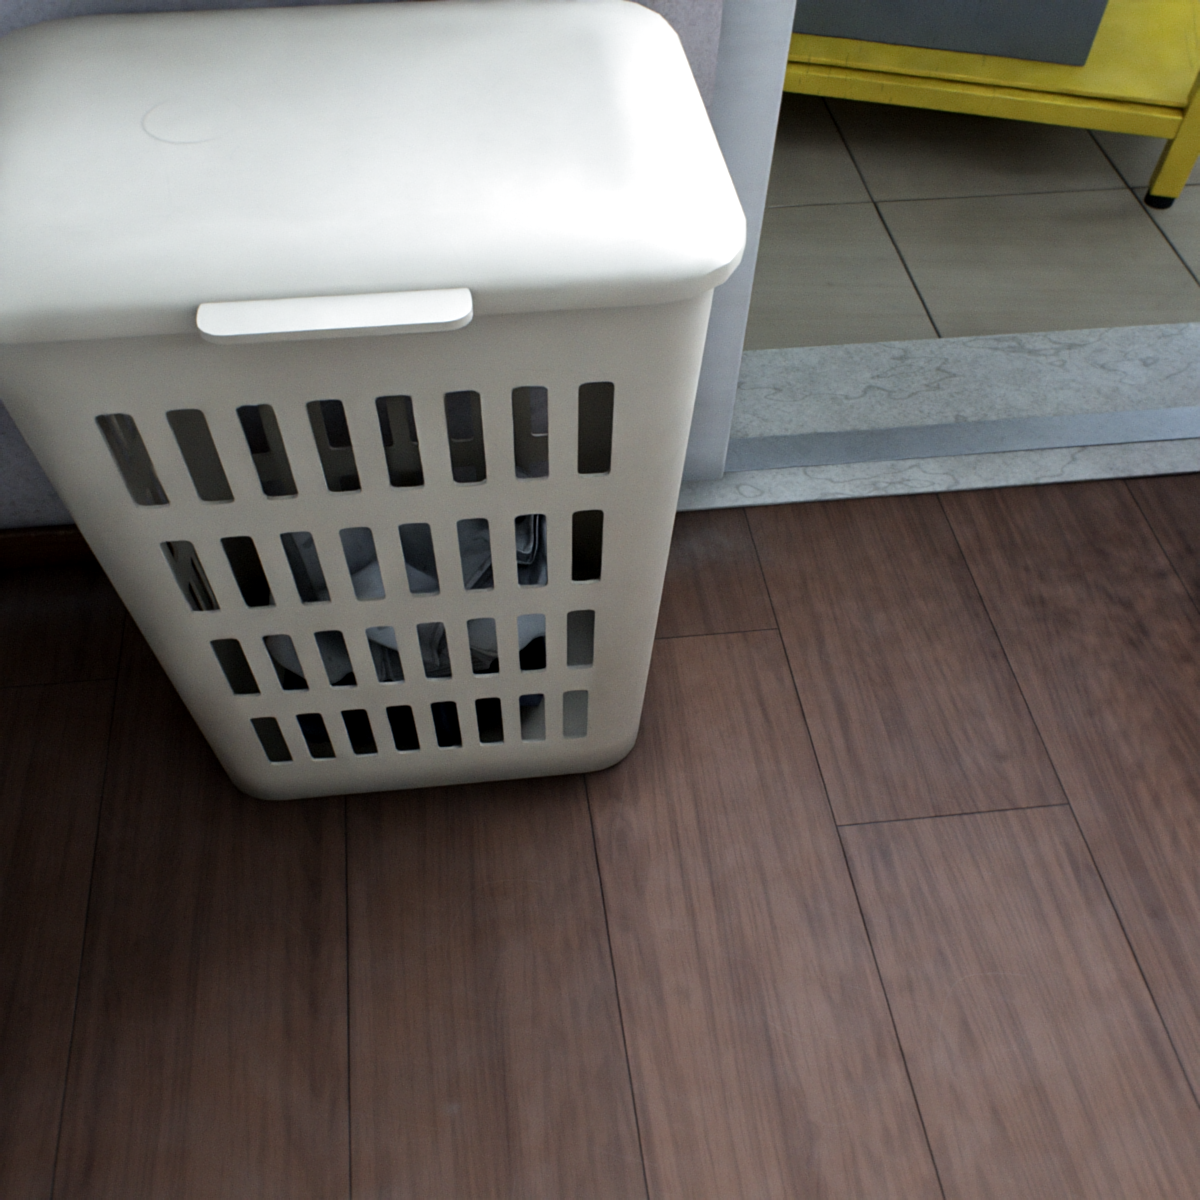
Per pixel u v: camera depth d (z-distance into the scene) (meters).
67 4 0.777
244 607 0.802
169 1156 0.871
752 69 0.911
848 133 1.732
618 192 0.626
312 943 0.972
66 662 1.140
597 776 1.071
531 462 1.182
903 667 1.148
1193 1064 0.921
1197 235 1.589
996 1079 0.912
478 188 0.630
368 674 0.890
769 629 1.175
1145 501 1.287
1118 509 1.280
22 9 0.777
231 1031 0.927
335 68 0.704
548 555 0.791
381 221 0.606
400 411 1.031
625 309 0.621
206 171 0.636
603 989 0.951
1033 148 1.714
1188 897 1.006
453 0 0.765
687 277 0.601
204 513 0.718
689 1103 0.899
